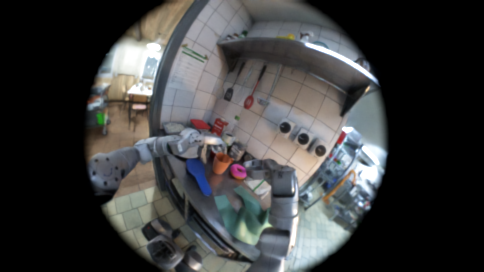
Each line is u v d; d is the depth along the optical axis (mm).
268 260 64
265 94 570
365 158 1193
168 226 271
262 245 97
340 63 152
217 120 653
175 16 602
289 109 496
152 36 1149
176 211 715
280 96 516
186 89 558
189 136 250
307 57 263
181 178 331
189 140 250
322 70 271
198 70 533
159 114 490
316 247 495
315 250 449
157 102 439
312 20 200
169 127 516
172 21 728
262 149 624
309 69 336
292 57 330
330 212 1280
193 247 439
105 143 630
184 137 237
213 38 430
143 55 1563
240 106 691
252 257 140
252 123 650
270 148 592
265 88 564
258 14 374
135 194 565
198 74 554
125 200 426
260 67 557
